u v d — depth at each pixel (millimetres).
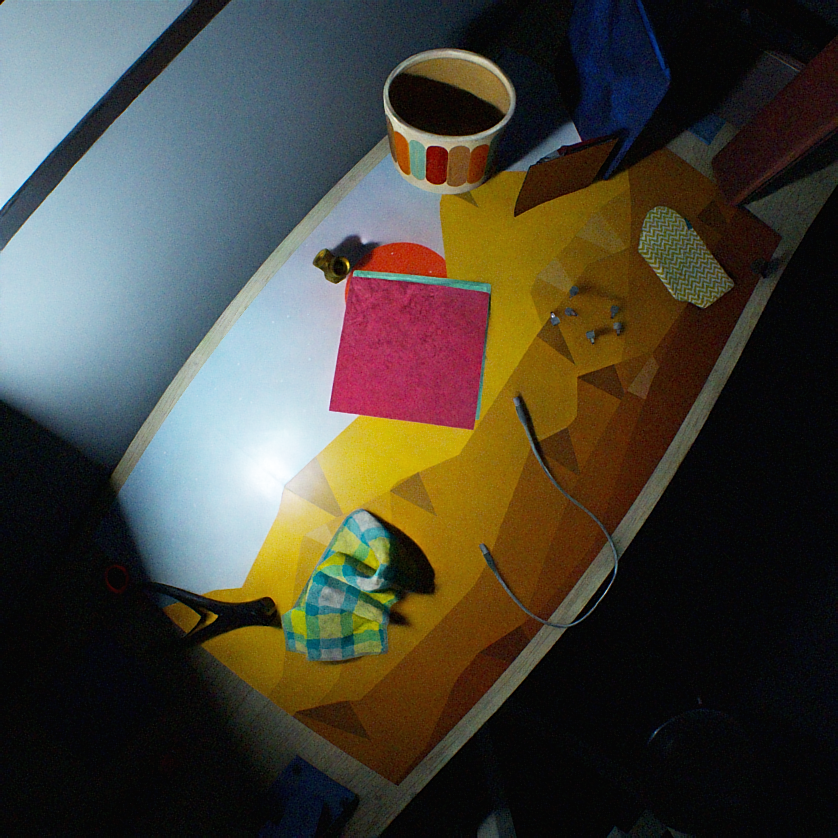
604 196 543
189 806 478
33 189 221
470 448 516
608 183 545
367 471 514
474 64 434
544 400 520
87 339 357
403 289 527
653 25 363
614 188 544
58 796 479
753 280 534
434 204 540
